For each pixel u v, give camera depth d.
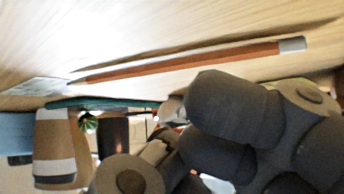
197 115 0.054
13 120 0.383
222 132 0.054
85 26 0.091
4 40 0.095
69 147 0.366
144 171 0.067
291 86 0.055
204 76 0.055
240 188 0.071
